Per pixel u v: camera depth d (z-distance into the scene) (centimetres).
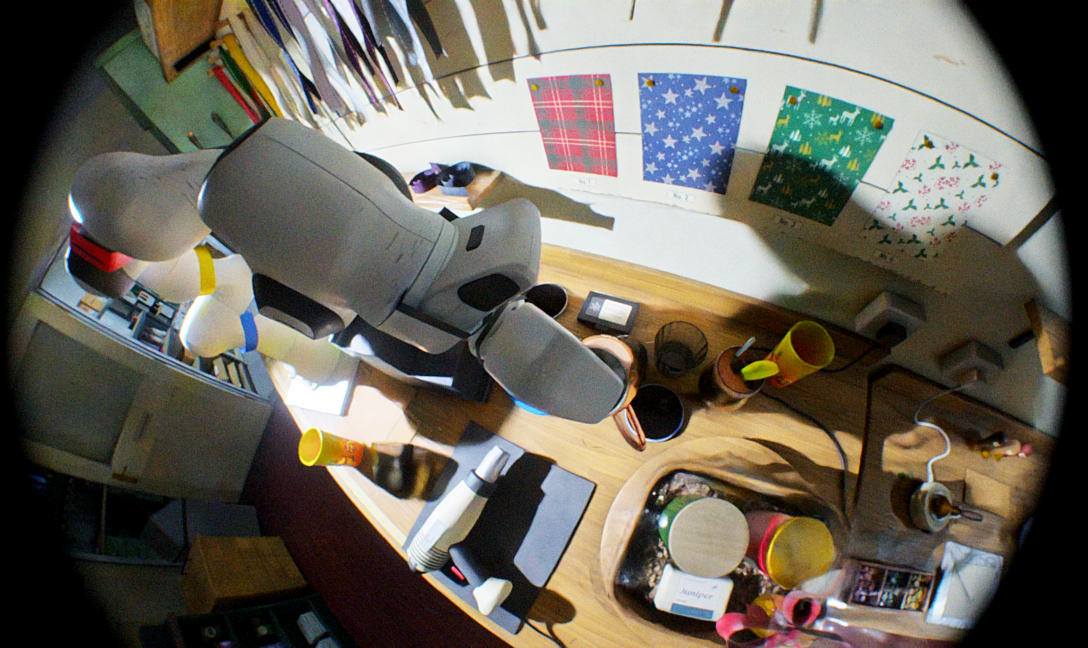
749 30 14.8
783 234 32.0
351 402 64.2
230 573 77.8
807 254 31.7
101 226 9.4
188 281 31.3
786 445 36.6
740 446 36.3
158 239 13.9
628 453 44.2
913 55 7.3
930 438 27.8
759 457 34.6
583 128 33.3
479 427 52.9
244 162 8.4
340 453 49.6
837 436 33.8
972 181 9.3
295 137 9.8
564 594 34.7
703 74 20.6
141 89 29.4
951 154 9.7
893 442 31.5
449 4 23.2
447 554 37.7
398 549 43.6
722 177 29.2
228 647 44.0
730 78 19.4
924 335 25.2
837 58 12.1
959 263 14.7
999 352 14.8
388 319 15.2
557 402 16.2
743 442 36.5
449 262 15.4
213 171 7.9
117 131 52.8
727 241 39.0
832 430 34.6
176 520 84.3
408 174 59.7
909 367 31.1
